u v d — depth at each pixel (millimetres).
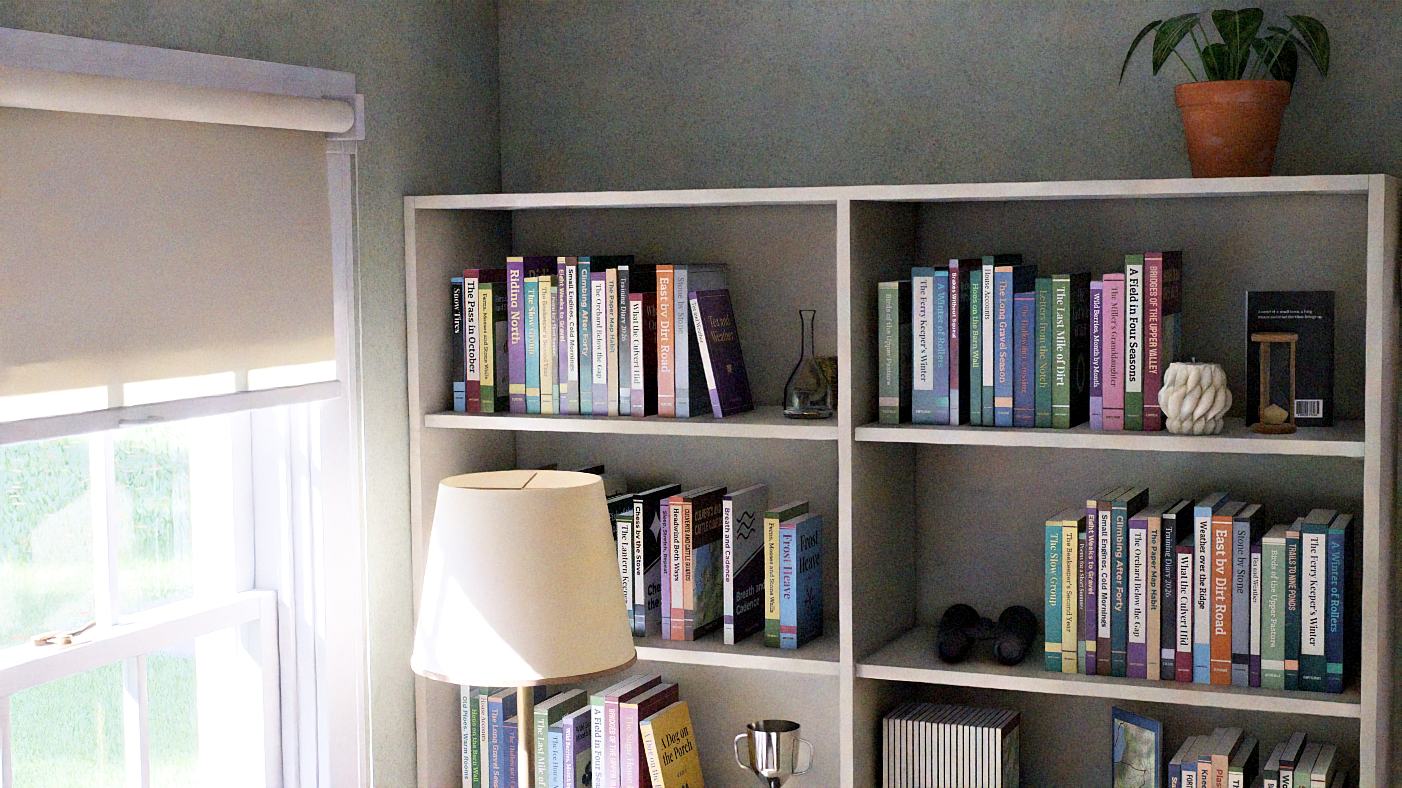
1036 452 2775
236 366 2416
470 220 2963
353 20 2703
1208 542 2459
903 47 2818
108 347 2200
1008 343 2554
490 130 3060
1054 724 2795
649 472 3020
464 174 2989
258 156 2458
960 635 2598
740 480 2960
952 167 2803
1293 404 2444
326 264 2591
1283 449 2370
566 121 3042
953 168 2802
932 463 2838
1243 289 2645
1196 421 2434
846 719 2610
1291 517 2642
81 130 2160
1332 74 2588
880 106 2838
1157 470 2709
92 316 2174
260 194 2459
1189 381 2424
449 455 2920
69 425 2132
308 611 2641
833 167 2874
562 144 3048
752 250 2924
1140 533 2492
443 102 2928
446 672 2471
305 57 2600
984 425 2574
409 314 2833
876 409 2674
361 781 2725
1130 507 2515
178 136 2313
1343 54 2580
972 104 2784
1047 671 2552
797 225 2893
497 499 2464
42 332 2102
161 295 2282
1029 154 2757
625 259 2898
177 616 2467
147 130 2262
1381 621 2383
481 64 3030
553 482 2671
